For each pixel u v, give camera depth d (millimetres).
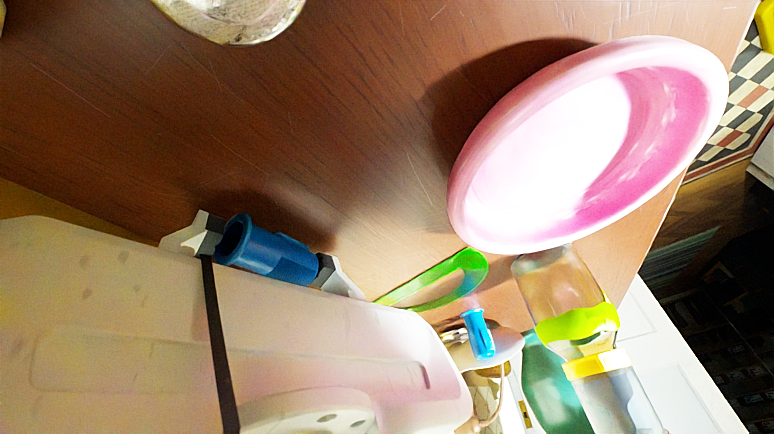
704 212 1963
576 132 124
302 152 125
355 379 110
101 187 123
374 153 131
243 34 73
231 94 99
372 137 124
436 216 177
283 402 72
